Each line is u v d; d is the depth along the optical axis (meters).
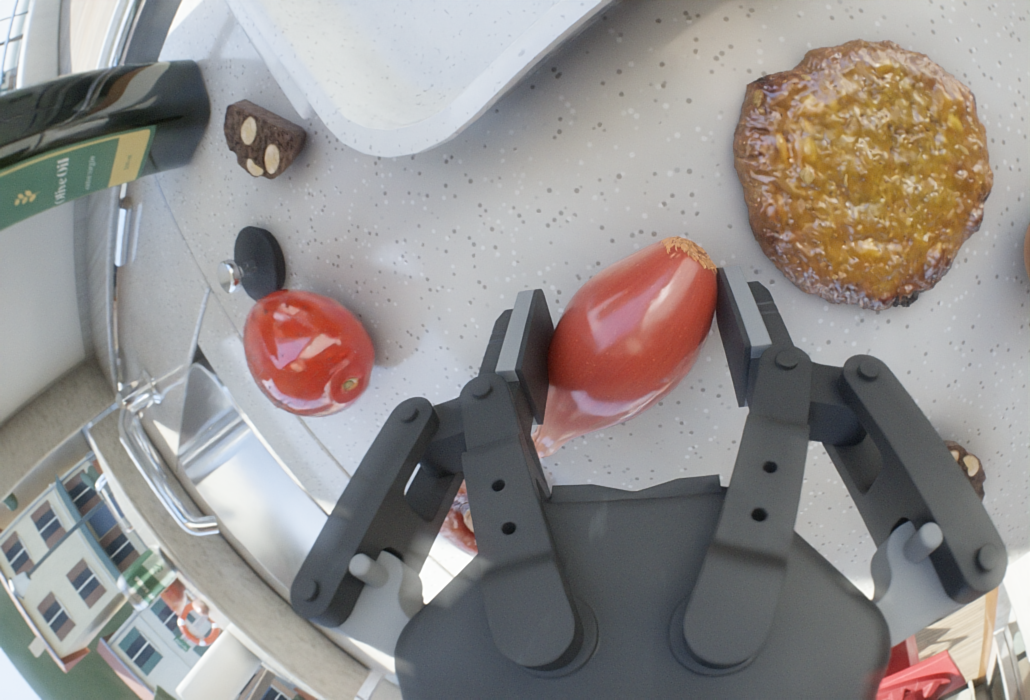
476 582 0.064
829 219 0.109
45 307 0.221
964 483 0.052
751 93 0.104
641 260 0.116
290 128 0.144
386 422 0.097
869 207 0.104
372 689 1.198
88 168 0.104
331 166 0.159
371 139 0.107
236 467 0.482
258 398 0.248
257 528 0.462
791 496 0.059
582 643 0.053
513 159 0.139
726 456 0.164
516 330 0.115
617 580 0.061
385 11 0.120
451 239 0.158
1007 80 0.073
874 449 0.083
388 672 0.485
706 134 0.120
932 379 0.126
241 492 0.470
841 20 0.090
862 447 0.085
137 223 0.232
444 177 0.148
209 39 0.146
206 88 0.160
